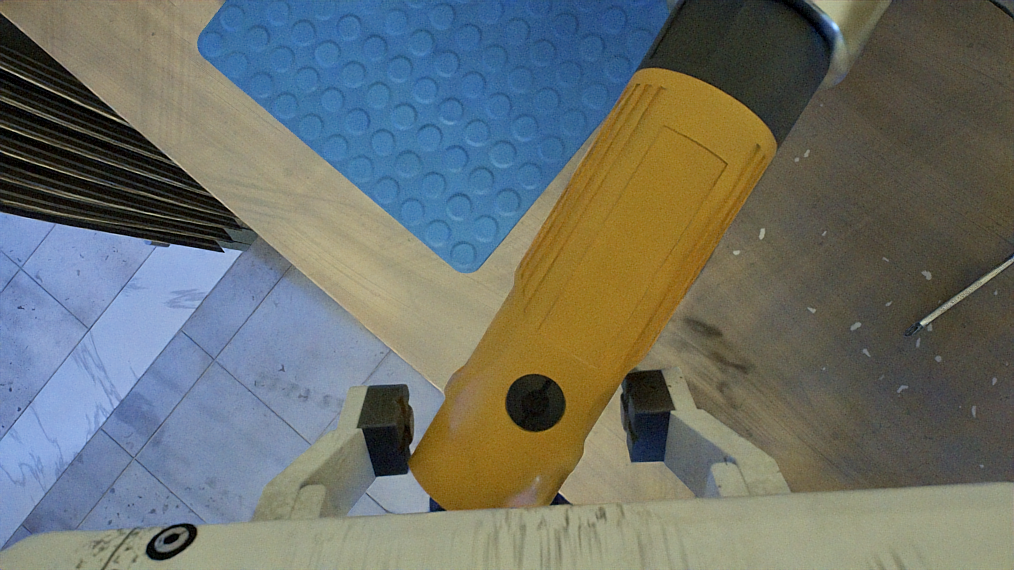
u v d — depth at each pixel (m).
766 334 0.426
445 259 0.439
